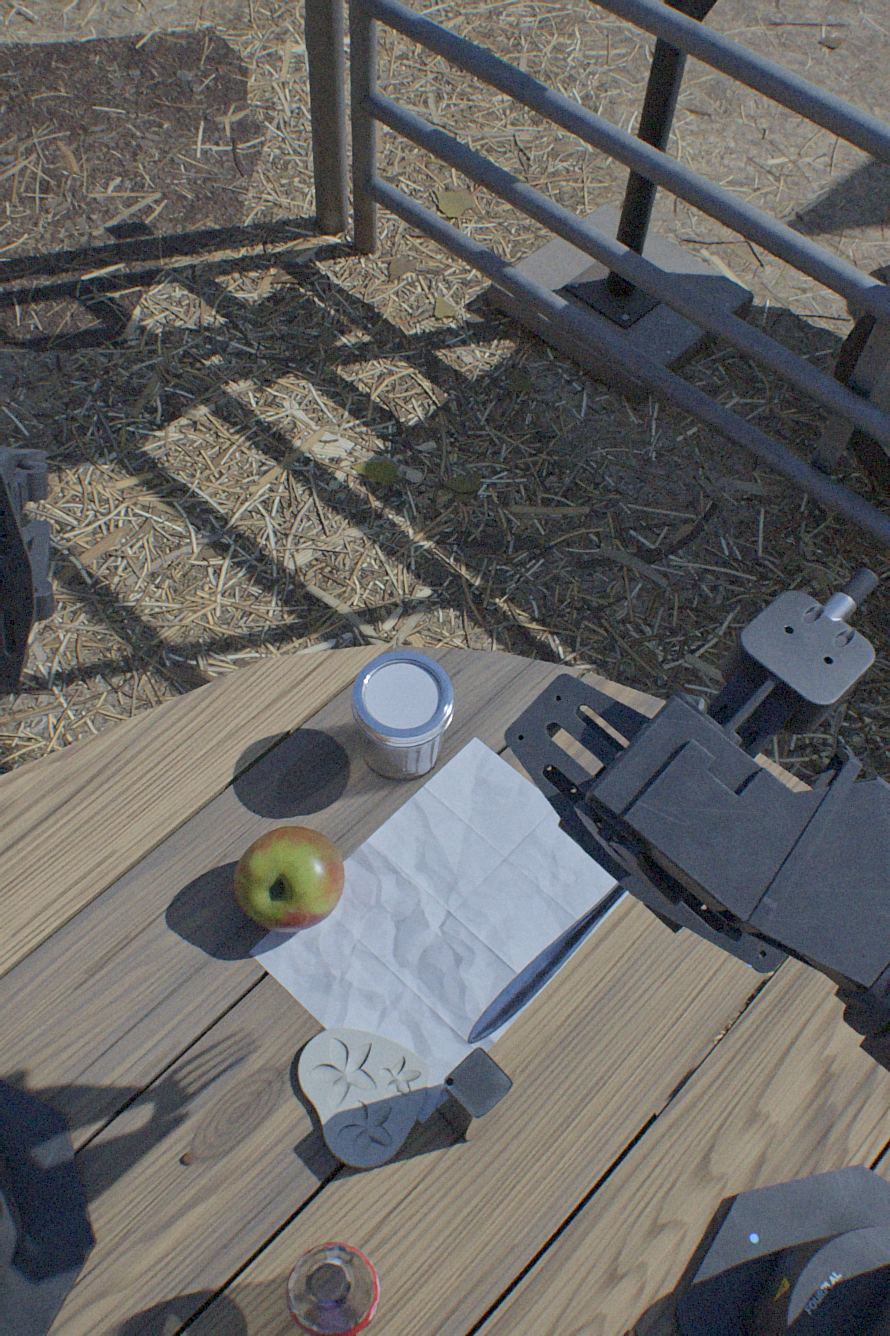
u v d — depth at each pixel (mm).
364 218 2061
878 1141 795
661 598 1772
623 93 2427
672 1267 748
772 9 2637
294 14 2518
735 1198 766
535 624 1736
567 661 1706
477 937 854
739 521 1857
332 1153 774
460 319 2057
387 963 841
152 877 865
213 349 1988
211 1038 808
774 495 1887
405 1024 819
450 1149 779
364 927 853
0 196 2161
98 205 2159
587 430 1939
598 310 2010
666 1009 835
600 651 1718
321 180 2056
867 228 2245
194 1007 818
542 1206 764
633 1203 767
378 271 2108
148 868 868
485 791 914
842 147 2376
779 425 1967
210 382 1949
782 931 377
